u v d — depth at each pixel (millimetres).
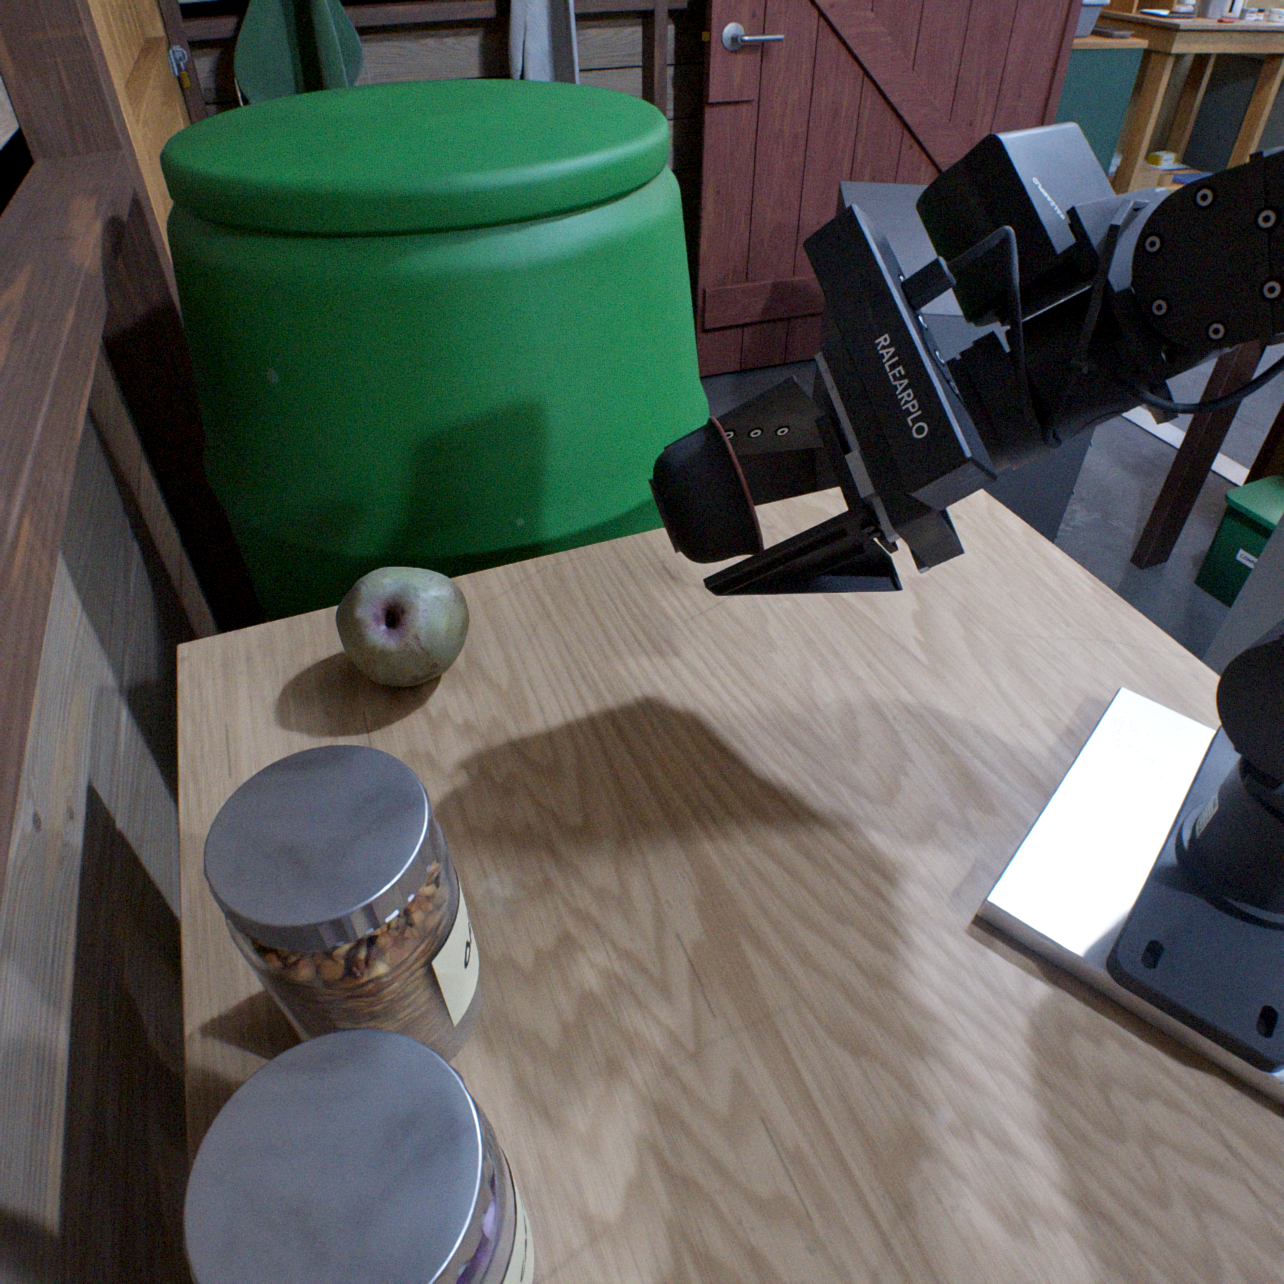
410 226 561
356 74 2039
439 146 586
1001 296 360
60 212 678
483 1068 352
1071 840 417
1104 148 2914
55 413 428
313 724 497
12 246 613
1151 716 479
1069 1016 367
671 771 471
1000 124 2566
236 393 656
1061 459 1591
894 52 2303
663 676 526
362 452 642
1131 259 328
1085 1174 320
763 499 2252
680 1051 358
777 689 518
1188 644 1829
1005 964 386
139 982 569
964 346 1474
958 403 320
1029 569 606
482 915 406
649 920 404
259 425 659
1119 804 433
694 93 2429
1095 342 341
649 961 388
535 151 587
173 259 654
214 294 616
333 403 624
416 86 729
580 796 458
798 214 2533
